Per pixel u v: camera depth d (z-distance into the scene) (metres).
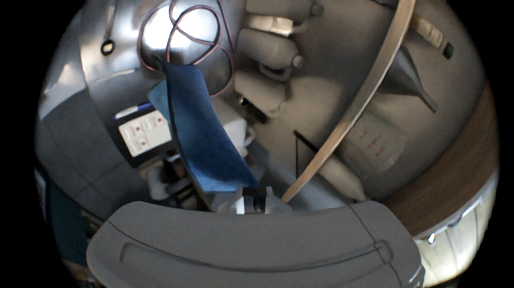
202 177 0.137
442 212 0.123
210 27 0.318
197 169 0.133
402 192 0.358
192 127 0.127
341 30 0.320
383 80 0.200
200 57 0.377
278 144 0.801
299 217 0.080
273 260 0.052
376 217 0.071
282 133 0.741
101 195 0.924
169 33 0.247
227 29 0.351
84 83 0.168
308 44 0.428
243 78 0.576
